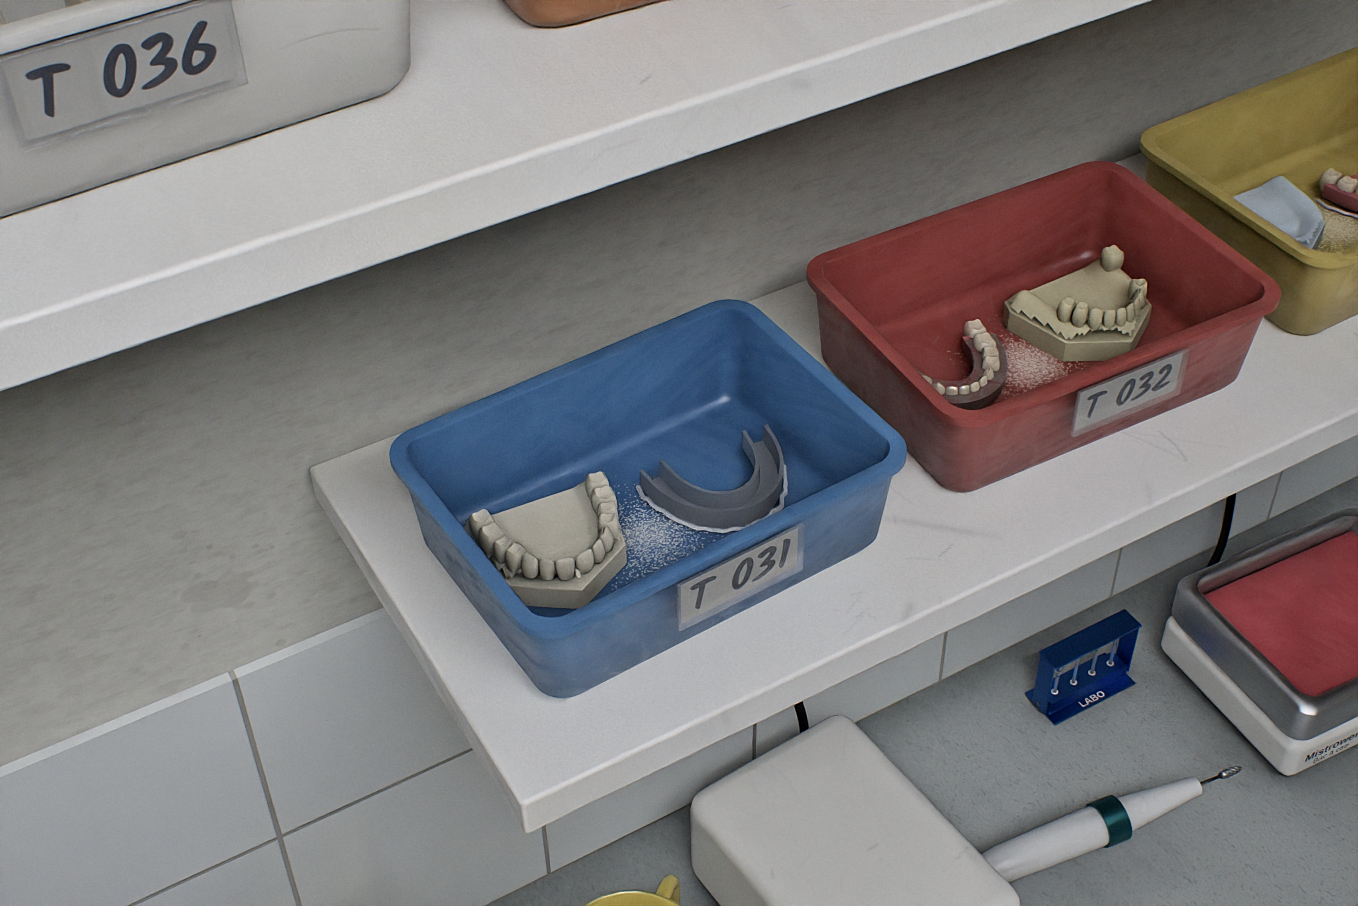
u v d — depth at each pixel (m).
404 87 0.513
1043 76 0.913
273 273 0.466
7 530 0.746
